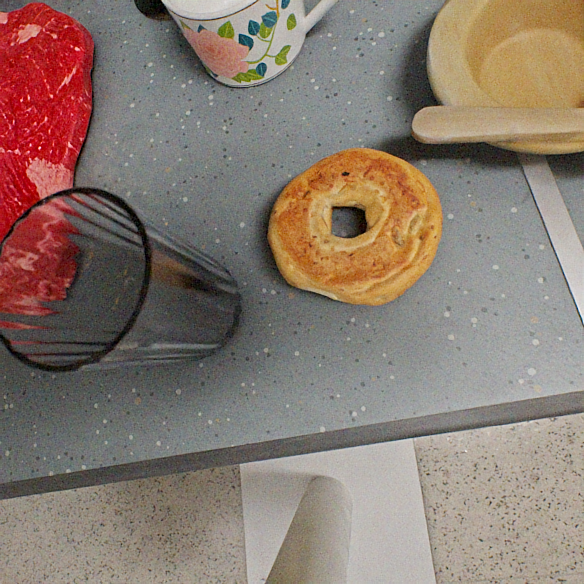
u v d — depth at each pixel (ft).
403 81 0.680
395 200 0.551
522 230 0.585
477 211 0.607
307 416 0.616
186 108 0.790
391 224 0.546
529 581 2.873
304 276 0.567
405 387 0.587
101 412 0.711
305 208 0.585
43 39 0.853
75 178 0.832
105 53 0.878
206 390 0.667
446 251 0.608
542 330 0.554
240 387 0.653
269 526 3.373
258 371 0.650
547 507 2.927
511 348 0.560
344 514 2.758
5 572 3.989
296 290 0.659
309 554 2.044
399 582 3.047
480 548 2.987
